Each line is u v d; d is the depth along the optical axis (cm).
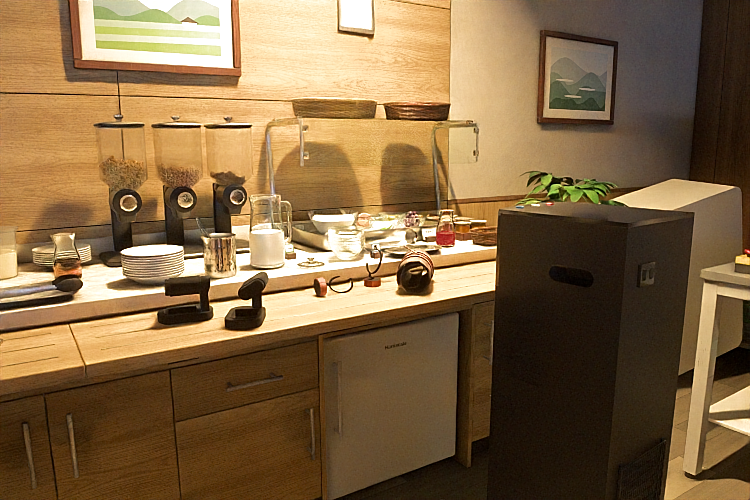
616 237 122.8
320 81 231.8
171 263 152.3
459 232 226.2
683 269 139.6
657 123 357.4
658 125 358.3
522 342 148.3
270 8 216.2
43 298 134.8
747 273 192.4
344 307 150.0
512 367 149.9
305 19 224.2
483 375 218.5
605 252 125.3
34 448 138.7
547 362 140.9
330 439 190.3
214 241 158.8
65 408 141.2
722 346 294.9
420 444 212.2
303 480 182.3
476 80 274.5
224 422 164.7
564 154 315.6
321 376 179.8
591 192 242.5
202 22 202.7
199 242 214.0
